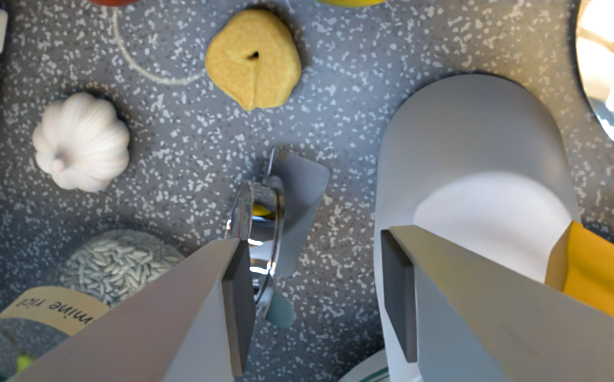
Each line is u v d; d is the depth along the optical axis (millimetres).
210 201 359
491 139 224
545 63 293
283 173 342
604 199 314
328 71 316
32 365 65
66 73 344
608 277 130
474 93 270
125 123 350
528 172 204
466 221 196
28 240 398
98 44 334
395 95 314
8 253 406
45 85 350
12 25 339
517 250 192
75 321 280
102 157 325
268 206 292
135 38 328
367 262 355
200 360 81
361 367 329
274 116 331
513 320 70
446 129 240
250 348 395
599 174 309
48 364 66
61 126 318
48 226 390
